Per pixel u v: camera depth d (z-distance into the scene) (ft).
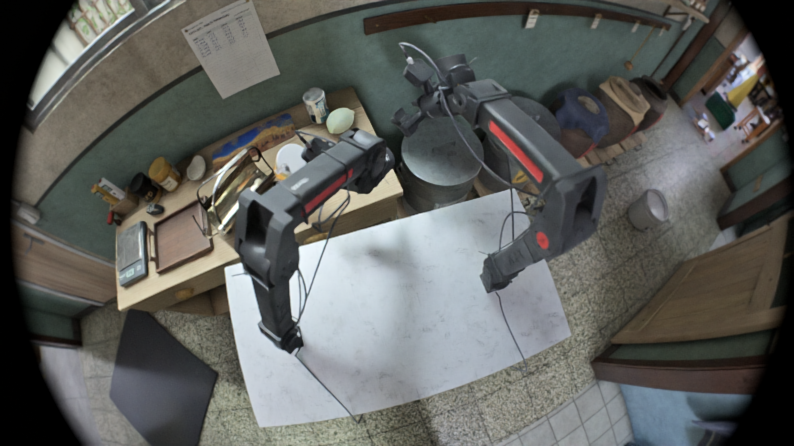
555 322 2.112
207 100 2.327
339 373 1.970
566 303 4.796
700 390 1.715
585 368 4.296
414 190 4.003
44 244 1.926
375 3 2.228
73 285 3.121
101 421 3.073
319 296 2.192
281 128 2.889
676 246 5.195
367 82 3.198
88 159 1.787
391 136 4.432
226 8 1.608
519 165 1.187
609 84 4.413
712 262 3.605
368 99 3.477
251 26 1.896
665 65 6.769
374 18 2.346
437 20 2.617
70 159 1.577
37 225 1.609
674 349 2.644
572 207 0.934
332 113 2.693
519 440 3.840
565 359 4.394
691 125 7.052
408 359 2.023
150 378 3.868
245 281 2.214
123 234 2.275
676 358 2.417
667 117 7.004
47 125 1.073
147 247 2.358
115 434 3.048
